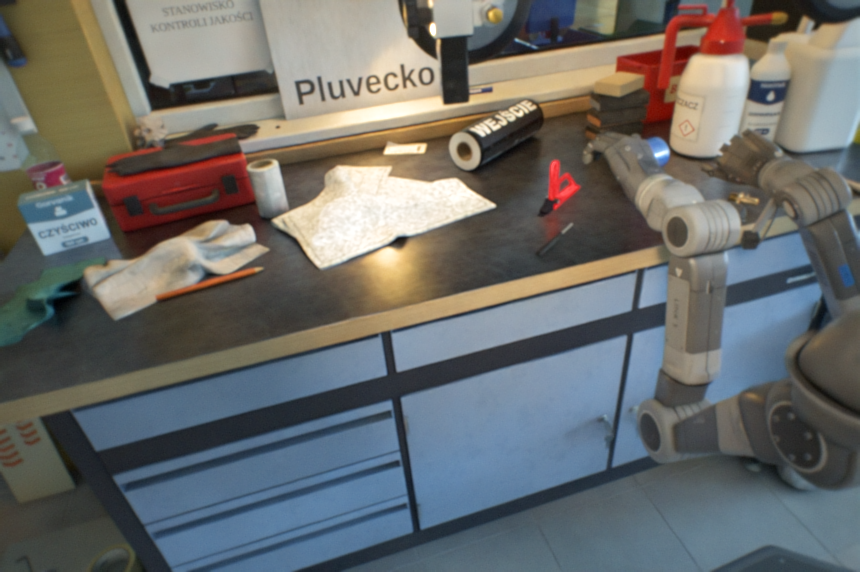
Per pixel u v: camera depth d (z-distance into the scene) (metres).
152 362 0.756
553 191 1.030
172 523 0.962
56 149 1.214
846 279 0.805
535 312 0.951
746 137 0.932
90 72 1.158
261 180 1.051
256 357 0.789
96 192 1.249
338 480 1.047
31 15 1.081
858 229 1.090
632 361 1.100
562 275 0.878
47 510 1.571
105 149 1.243
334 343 0.817
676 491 1.471
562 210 1.035
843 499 1.416
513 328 0.956
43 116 1.175
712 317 0.702
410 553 1.384
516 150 1.304
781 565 1.048
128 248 1.040
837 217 0.783
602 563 1.327
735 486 1.470
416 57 1.447
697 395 0.768
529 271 0.872
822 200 0.768
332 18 1.357
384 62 1.429
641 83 1.270
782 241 1.043
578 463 1.234
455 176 1.204
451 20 0.736
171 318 0.839
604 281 0.962
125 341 0.800
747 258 1.039
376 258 0.940
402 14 0.922
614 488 1.492
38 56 1.118
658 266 0.986
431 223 1.022
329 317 0.811
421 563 1.361
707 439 0.676
